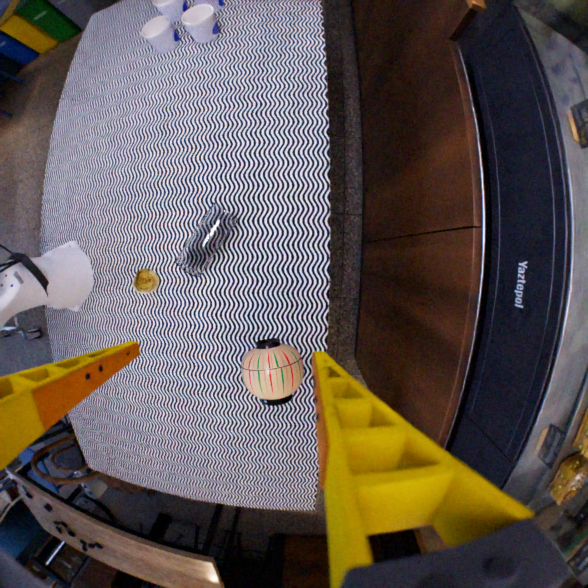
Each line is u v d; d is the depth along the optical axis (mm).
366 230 1122
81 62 483
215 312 567
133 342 111
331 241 1260
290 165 520
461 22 255
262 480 627
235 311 564
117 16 456
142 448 634
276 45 476
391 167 763
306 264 546
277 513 1516
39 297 410
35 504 777
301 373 490
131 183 536
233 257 550
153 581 797
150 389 602
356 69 1123
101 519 799
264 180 526
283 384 459
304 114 502
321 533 1542
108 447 645
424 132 507
